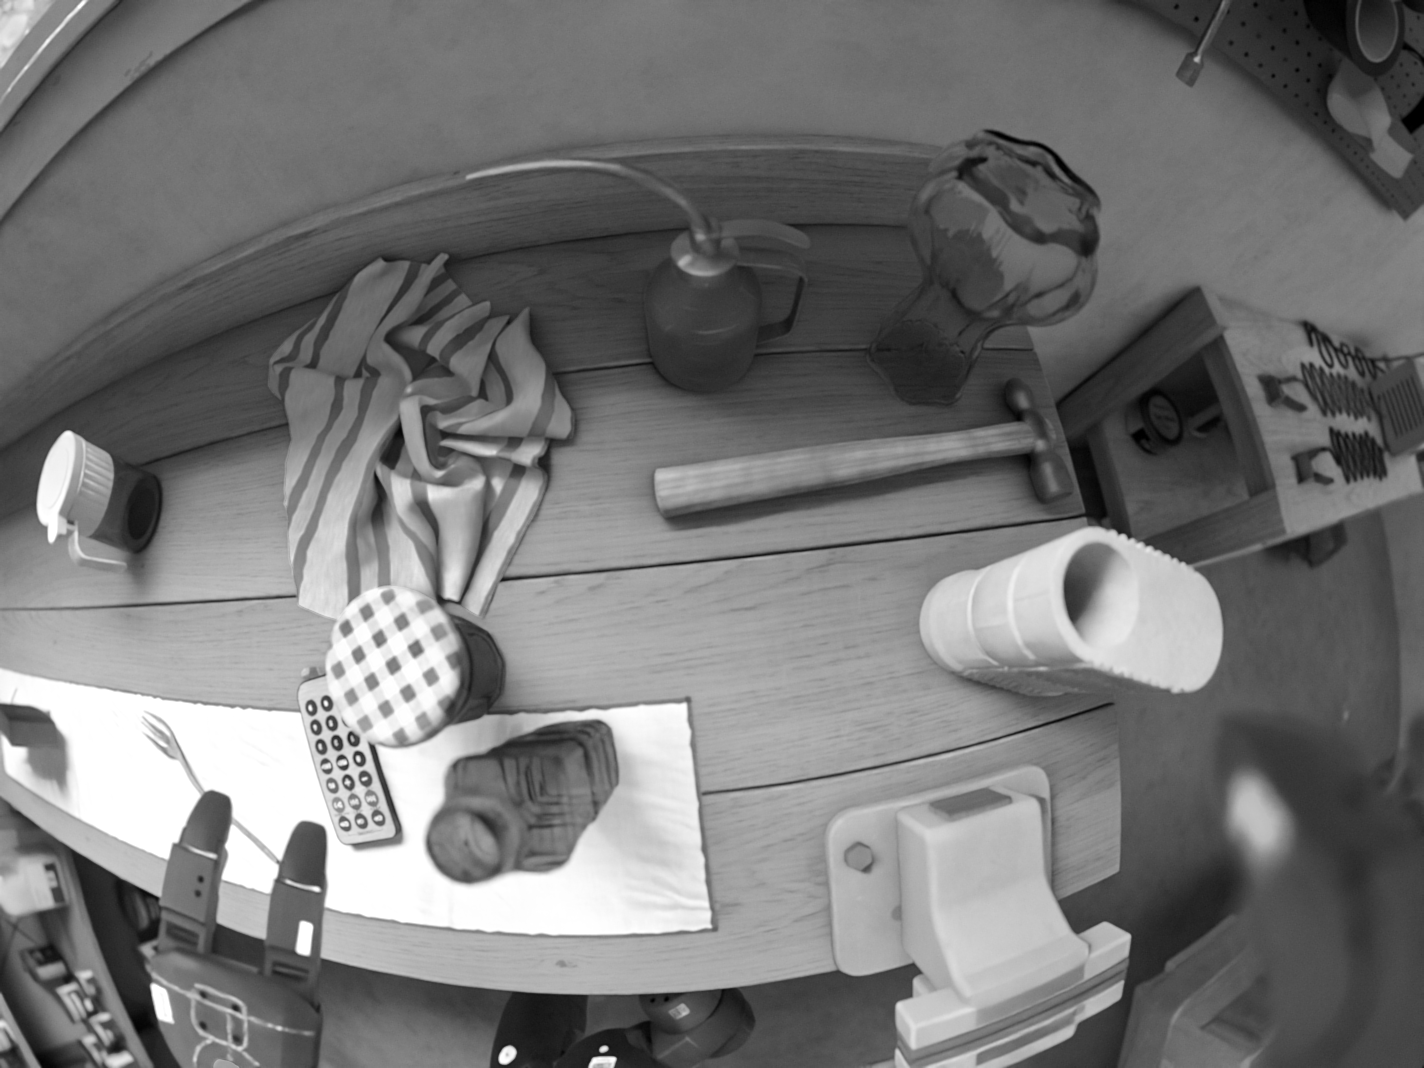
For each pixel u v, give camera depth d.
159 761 0.304
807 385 0.398
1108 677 0.214
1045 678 0.269
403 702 0.242
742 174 0.376
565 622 0.352
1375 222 0.257
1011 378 0.389
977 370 0.406
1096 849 0.311
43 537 0.349
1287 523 0.425
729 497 0.353
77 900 0.439
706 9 0.252
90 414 0.392
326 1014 0.878
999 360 0.410
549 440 0.380
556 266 0.423
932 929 0.238
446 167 0.348
